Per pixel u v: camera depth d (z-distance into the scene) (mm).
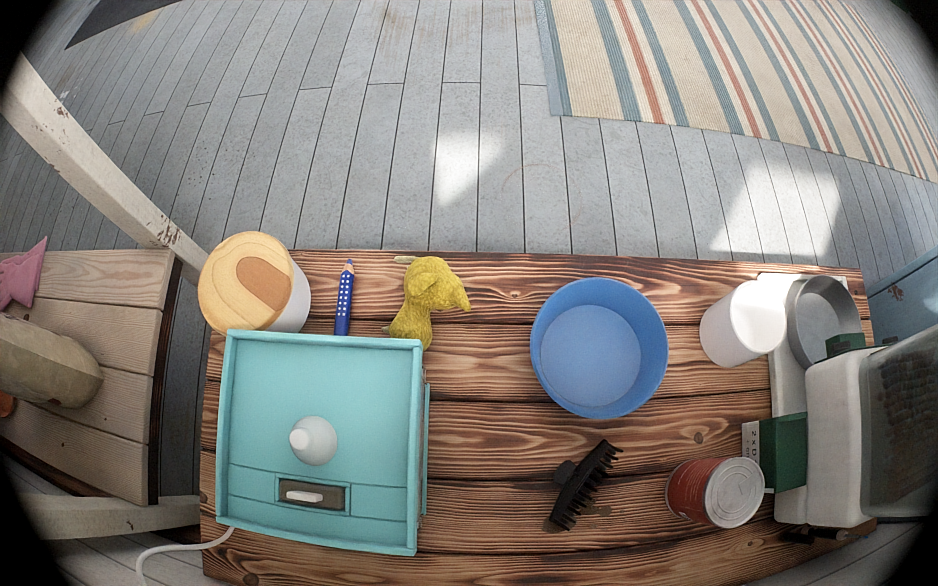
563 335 538
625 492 481
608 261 581
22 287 559
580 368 524
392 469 388
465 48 1073
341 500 371
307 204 911
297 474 382
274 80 1043
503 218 903
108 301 571
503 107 1002
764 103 1048
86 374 483
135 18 1240
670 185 940
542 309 499
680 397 527
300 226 893
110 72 1120
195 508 611
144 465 494
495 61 1057
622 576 443
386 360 423
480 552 457
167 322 610
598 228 899
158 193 926
